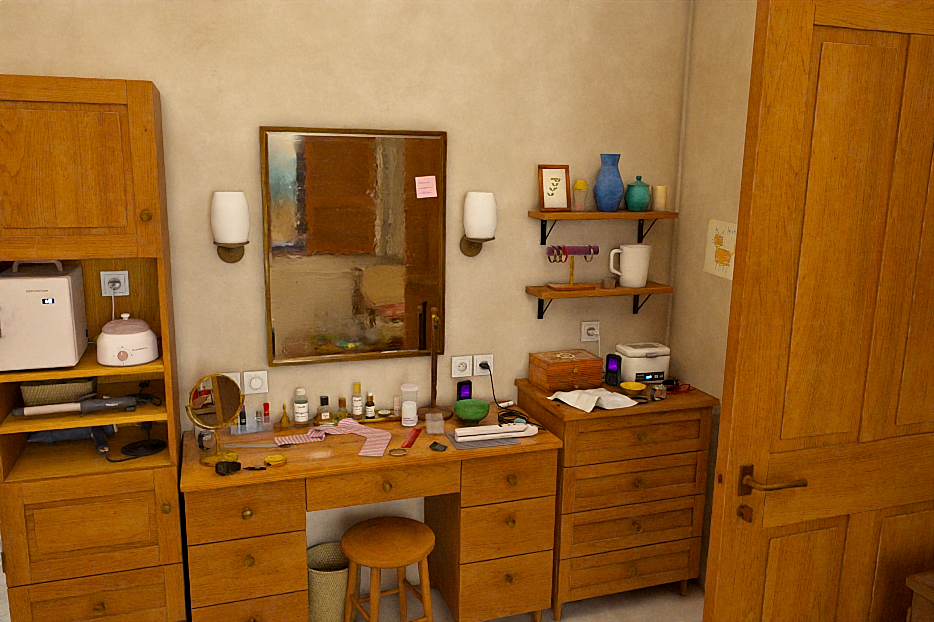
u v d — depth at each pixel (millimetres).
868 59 1561
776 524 1728
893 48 1576
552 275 3036
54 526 2202
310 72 2586
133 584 2307
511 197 2913
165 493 2284
